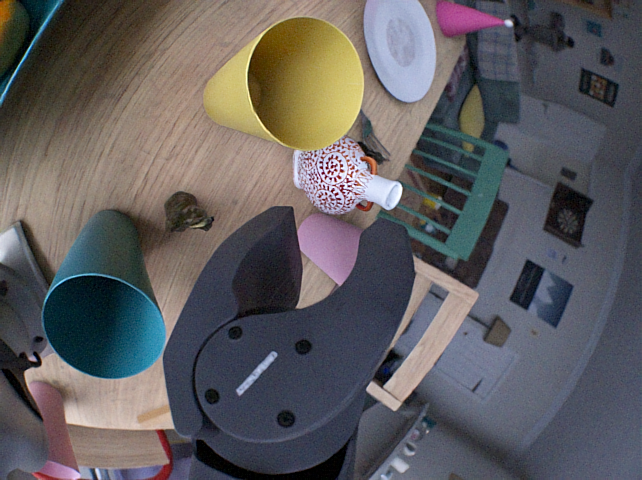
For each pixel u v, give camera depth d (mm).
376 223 120
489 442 1677
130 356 101
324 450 52
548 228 2035
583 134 1546
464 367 2337
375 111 294
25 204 76
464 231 571
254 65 155
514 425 1587
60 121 80
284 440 54
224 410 52
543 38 871
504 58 783
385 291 81
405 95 297
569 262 1843
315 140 131
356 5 191
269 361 64
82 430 167
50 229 102
